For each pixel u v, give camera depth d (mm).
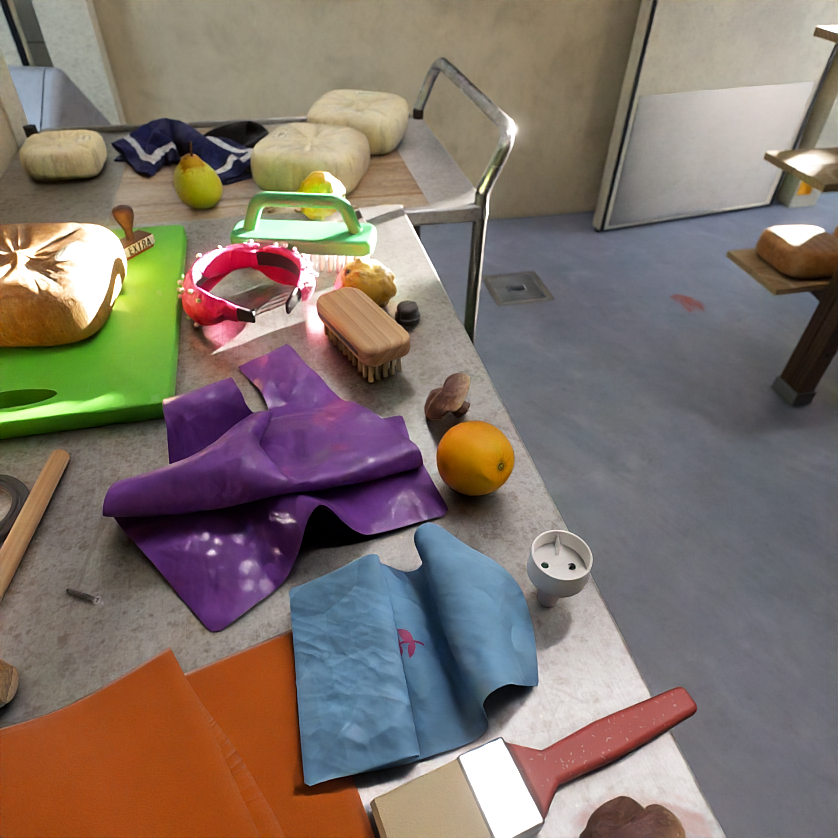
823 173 1678
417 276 834
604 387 2109
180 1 2214
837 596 1526
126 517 516
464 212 1105
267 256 782
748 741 1268
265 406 631
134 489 472
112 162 1210
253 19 2300
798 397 2037
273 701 408
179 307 743
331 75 2483
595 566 1573
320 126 1162
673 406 2045
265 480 484
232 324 738
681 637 1435
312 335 726
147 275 778
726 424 1986
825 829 1155
